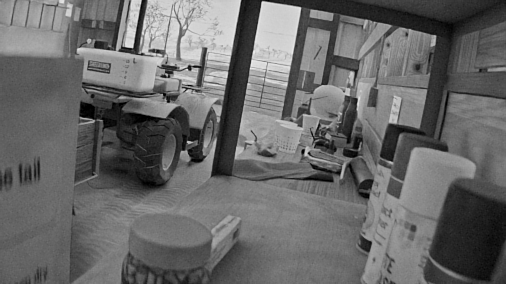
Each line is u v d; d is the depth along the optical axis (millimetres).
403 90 1408
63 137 140
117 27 6037
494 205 219
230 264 523
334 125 2534
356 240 676
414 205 357
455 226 237
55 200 140
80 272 2054
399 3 742
